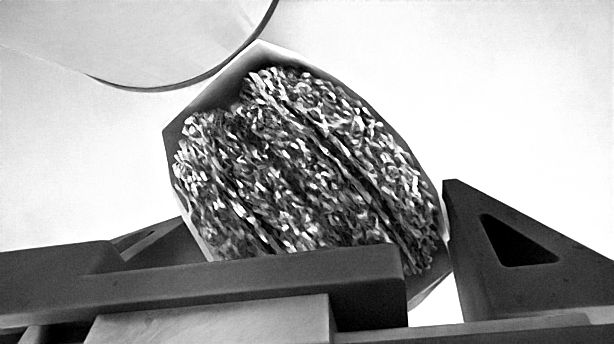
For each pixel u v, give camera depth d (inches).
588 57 12.53
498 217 3.92
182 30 10.78
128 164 14.68
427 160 13.22
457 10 13.05
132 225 14.68
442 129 13.15
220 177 4.14
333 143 4.15
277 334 2.35
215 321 2.50
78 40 9.36
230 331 2.43
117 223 14.76
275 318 2.44
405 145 4.26
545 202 12.74
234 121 4.69
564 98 12.63
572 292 3.14
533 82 12.76
